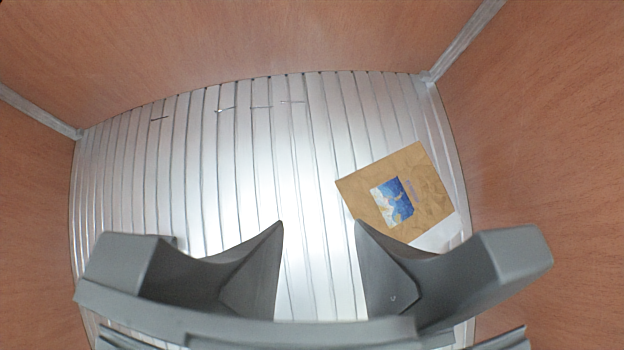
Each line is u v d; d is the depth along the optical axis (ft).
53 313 0.887
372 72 1.969
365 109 1.893
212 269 0.169
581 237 0.682
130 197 1.591
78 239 1.442
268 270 0.344
